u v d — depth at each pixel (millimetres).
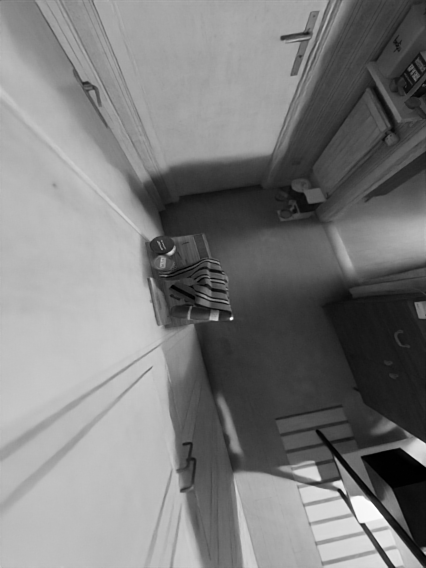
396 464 1137
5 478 160
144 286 636
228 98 1030
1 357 180
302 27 802
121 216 608
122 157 1049
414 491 1011
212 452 923
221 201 1822
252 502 1378
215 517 691
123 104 935
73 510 207
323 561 1313
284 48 861
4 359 182
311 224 1782
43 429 200
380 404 1200
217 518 710
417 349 867
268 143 1376
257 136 1301
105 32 690
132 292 525
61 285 279
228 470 1239
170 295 738
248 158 1488
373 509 1182
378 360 1114
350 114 1152
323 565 1309
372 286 1420
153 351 556
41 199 288
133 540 278
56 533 185
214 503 730
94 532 223
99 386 304
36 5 566
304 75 961
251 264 1708
